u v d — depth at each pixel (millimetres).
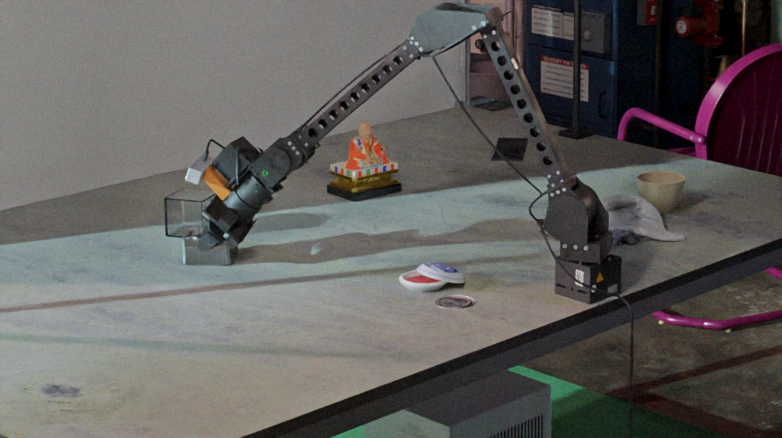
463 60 4587
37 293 3184
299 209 3710
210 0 3980
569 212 3165
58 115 3734
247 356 2909
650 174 3773
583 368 5267
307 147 3287
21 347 2930
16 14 3624
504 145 4224
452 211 3716
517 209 3739
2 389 2759
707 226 3647
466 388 3761
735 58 8164
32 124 3691
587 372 5237
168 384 2789
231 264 3359
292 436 2691
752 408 5001
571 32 7305
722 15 8189
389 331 3031
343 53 4298
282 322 3064
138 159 3902
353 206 3738
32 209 3678
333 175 3966
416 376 2858
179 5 3919
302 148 3273
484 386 3774
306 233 3552
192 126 3996
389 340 2990
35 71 3677
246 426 2639
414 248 3472
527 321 3090
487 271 3346
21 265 3332
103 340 2967
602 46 7146
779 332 5589
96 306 3125
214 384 2793
